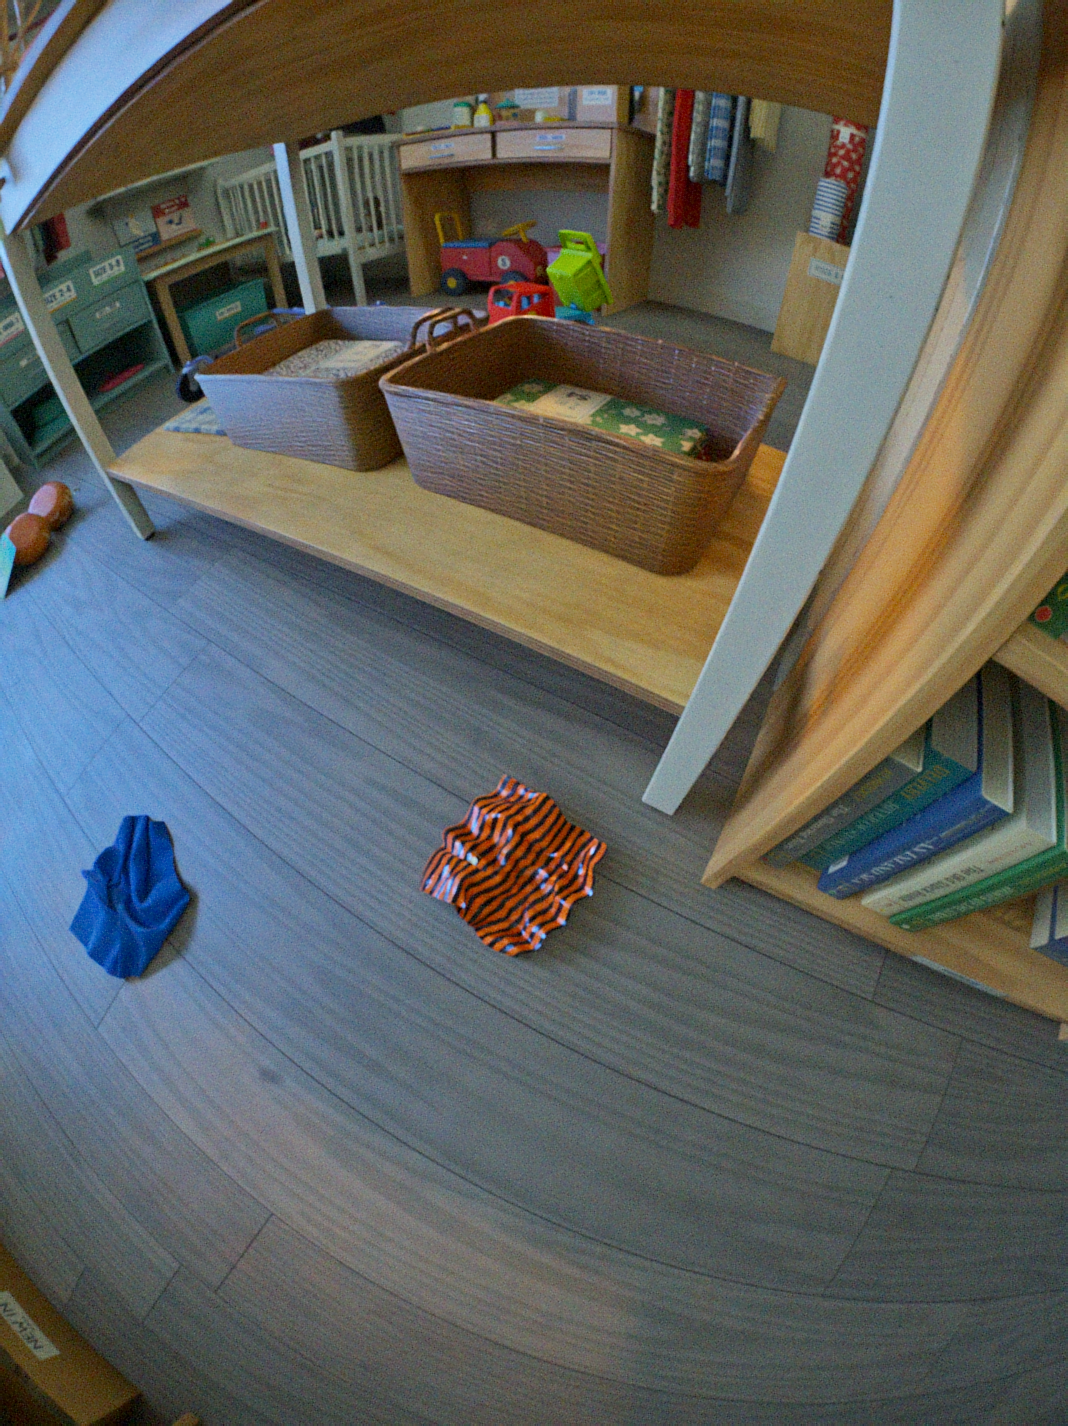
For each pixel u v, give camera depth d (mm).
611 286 1477
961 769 260
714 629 448
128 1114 352
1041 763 265
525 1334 260
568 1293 292
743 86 259
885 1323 202
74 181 203
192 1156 342
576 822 570
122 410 1400
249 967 471
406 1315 267
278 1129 378
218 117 239
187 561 822
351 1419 153
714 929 504
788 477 212
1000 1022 404
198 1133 359
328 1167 361
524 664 684
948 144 55
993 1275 191
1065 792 241
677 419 540
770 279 1451
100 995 426
